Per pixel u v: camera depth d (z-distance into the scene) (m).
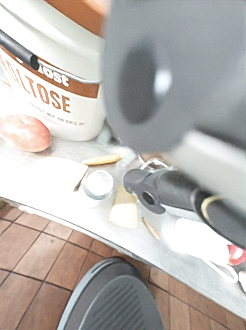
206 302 1.156
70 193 0.274
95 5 0.152
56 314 0.759
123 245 0.269
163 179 0.065
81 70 0.200
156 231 0.304
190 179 0.053
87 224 0.258
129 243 0.277
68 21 0.157
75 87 0.218
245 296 0.344
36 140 0.245
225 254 0.296
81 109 0.260
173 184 0.058
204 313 1.106
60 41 0.166
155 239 0.310
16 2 0.149
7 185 0.239
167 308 1.002
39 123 0.257
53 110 0.257
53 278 0.810
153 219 0.336
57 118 0.274
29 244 0.834
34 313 0.732
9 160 0.261
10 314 0.704
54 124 0.292
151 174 0.082
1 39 0.158
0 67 0.613
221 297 0.314
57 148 0.319
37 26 0.157
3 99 0.328
